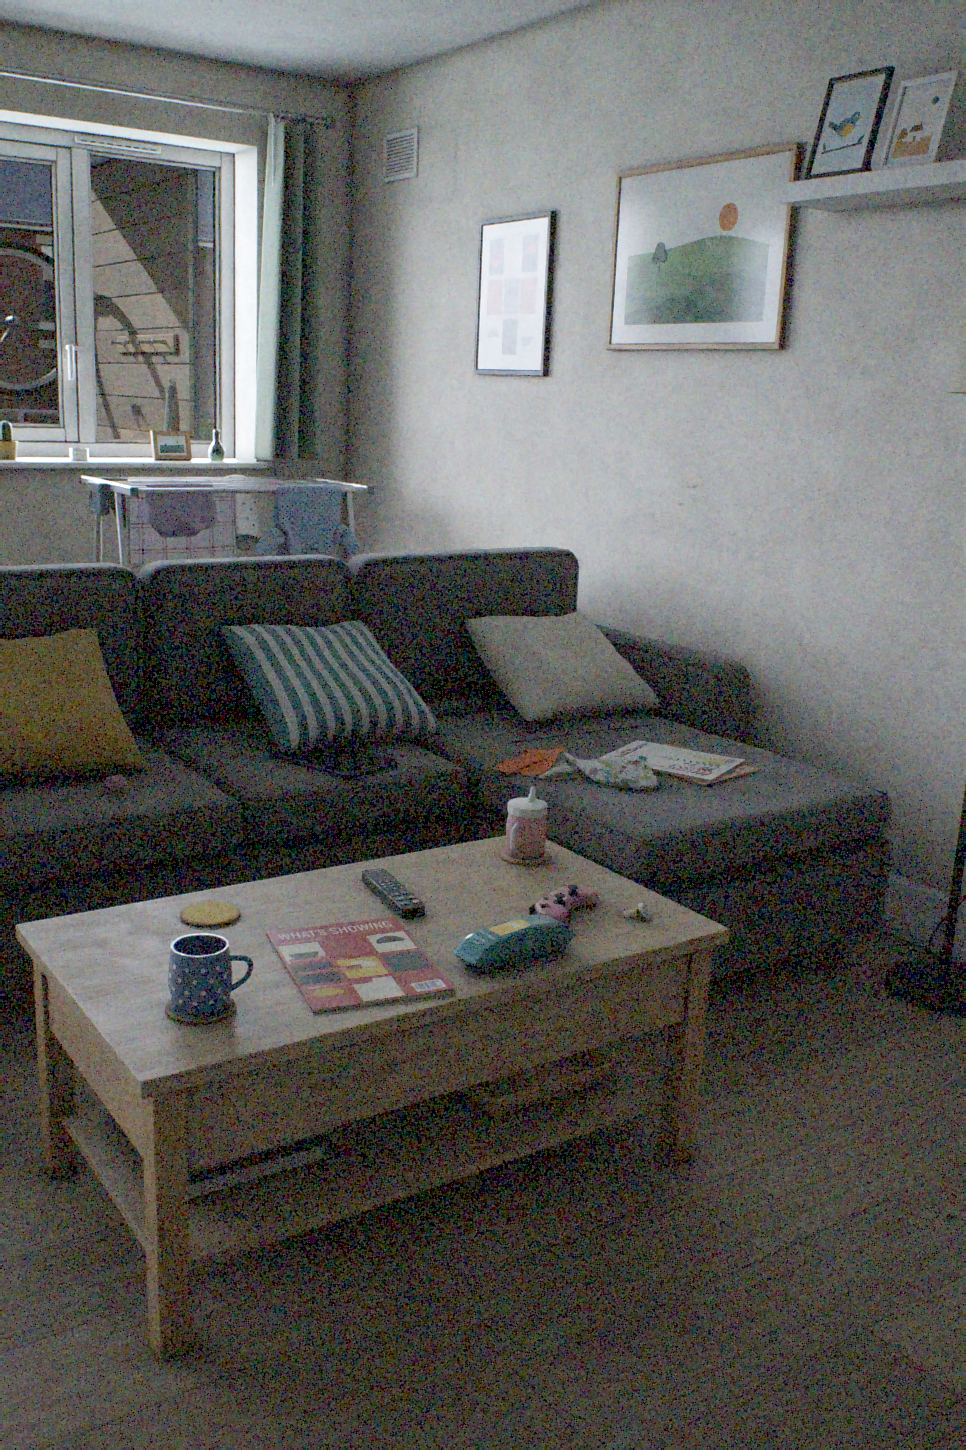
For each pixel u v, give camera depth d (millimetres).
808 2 3183
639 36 3682
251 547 5030
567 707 3410
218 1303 1849
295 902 2183
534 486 4316
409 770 2976
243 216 4997
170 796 2716
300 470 5246
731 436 3558
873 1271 1979
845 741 3343
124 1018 1760
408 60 4587
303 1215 1865
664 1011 2142
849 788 2977
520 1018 1964
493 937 1951
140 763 2821
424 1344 1787
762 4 3302
